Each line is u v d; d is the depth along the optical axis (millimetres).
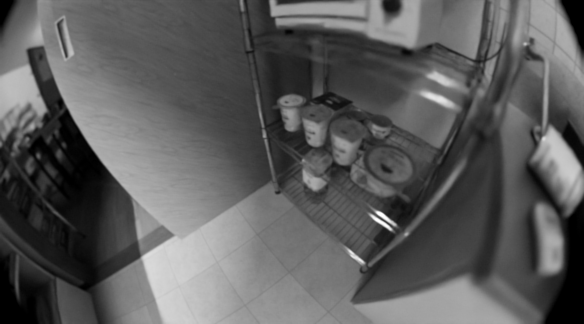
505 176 112
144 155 488
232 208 897
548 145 61
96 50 256
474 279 74
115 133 392
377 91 634
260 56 608
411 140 587
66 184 1076
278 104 578
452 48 337
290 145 972
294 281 615
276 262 682
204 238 773
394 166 384
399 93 563
